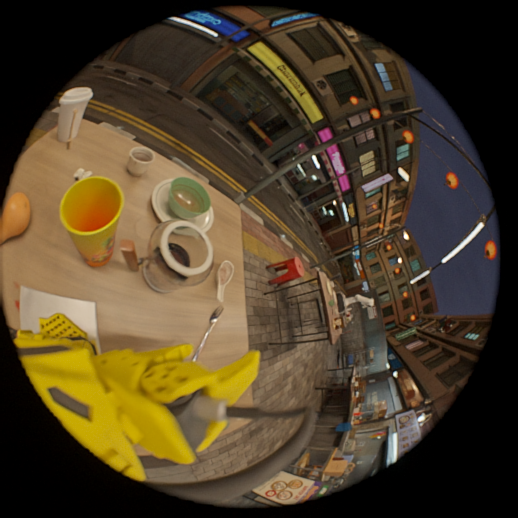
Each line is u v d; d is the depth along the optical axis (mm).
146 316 188
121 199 110
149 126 1113
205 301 295
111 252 156
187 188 323
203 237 201
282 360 1527
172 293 244
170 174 333
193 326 249
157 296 218
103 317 128
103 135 152
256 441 630
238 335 323
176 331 218
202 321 269
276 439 759
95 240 90
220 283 341
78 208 84
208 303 298
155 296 215
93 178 80
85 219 110
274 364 1392
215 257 367
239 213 543
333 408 1582
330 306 1280
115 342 127
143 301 194
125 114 769
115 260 175
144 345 163
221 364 252
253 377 71
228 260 401
